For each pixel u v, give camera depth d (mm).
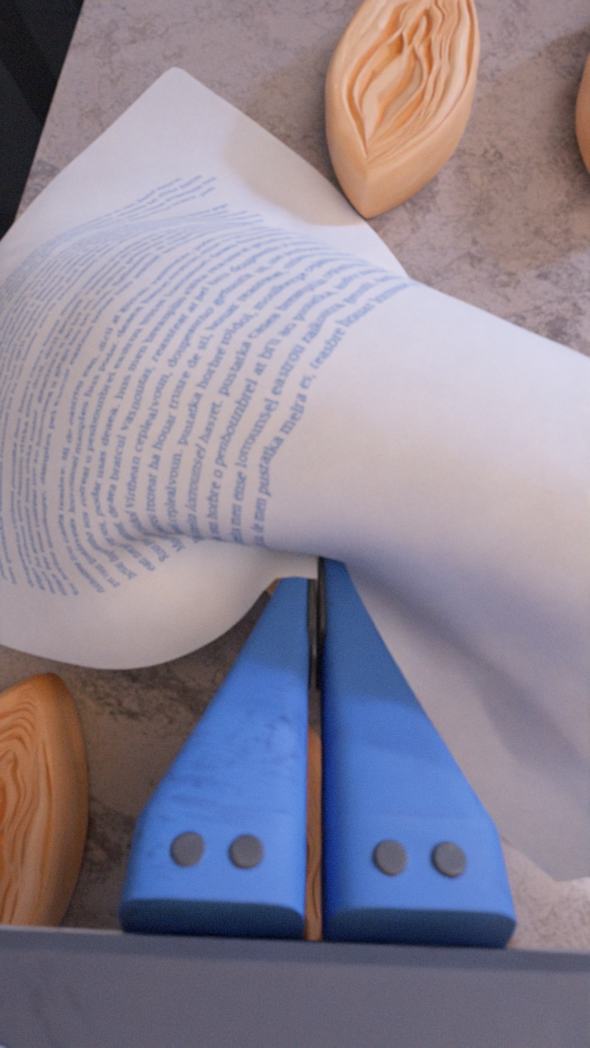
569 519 93
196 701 194
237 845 85
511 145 220
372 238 216
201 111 235
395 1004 66
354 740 101
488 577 103
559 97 222
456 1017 65
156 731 194
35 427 143
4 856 170
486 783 149
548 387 98
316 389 105
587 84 204
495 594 106
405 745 100
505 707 130
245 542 124
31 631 174
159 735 194
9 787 174
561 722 121
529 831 149
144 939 72
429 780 94
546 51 226
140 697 196
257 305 117
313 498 107
